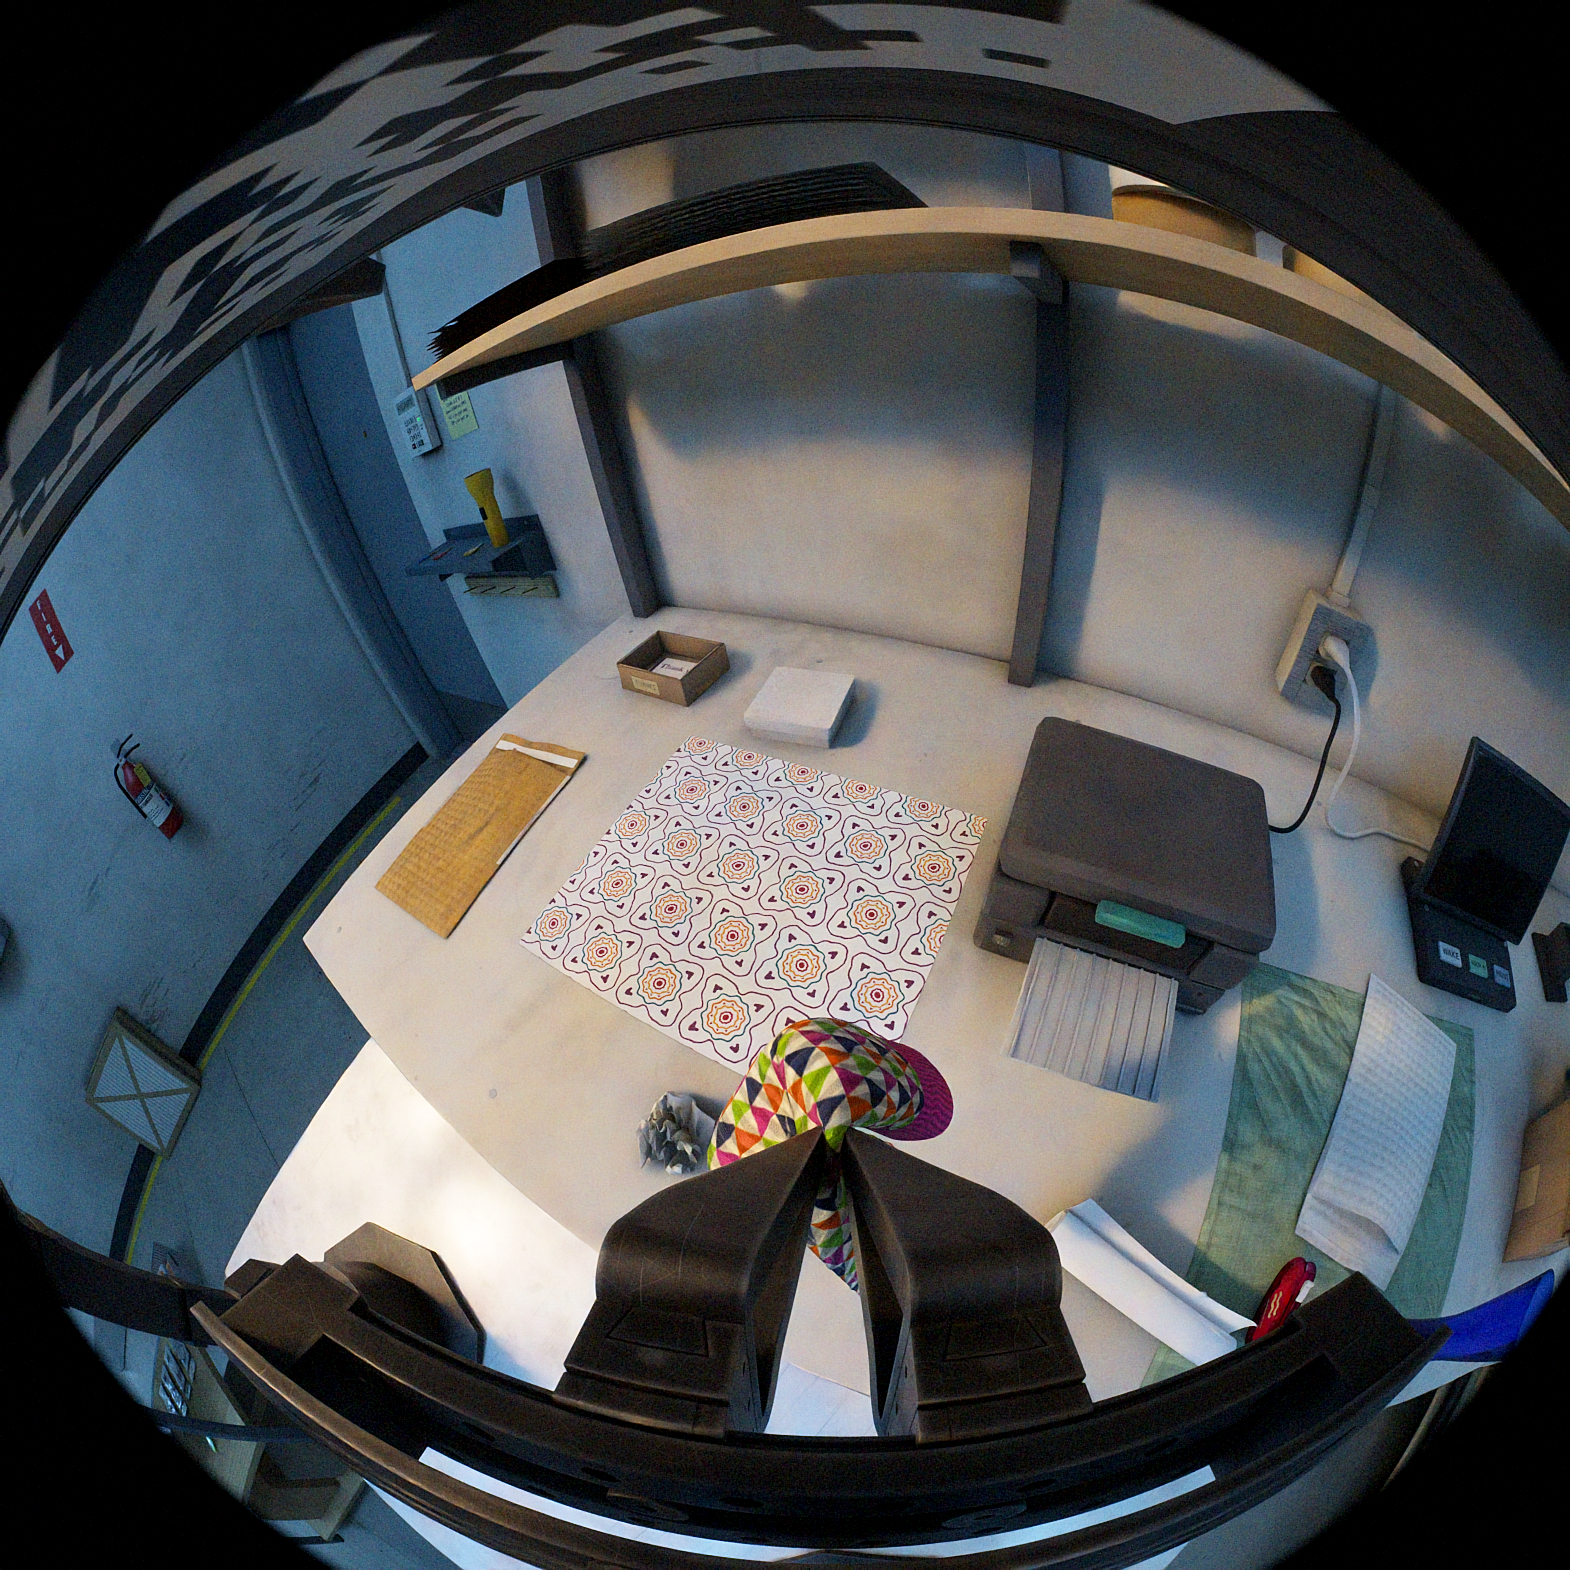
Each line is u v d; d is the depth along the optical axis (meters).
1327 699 0.410
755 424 0.562
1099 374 0.357
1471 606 0.238
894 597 0.672
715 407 0.561
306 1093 1.150
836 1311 0.250
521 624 1.093
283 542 1.233
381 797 2.018
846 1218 0.117
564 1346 0.254
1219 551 0.420
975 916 0.432
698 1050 0.381
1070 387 0.382
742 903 0.463
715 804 0.542
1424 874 0.309
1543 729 0.207
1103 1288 0.215
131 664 0.784
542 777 0.587
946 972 0.403
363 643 1.682
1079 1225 0.247
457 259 0.428
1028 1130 0.315
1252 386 0.277
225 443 0.808
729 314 0.453
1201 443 0.352
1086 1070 0.287
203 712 1.137
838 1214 0.113
